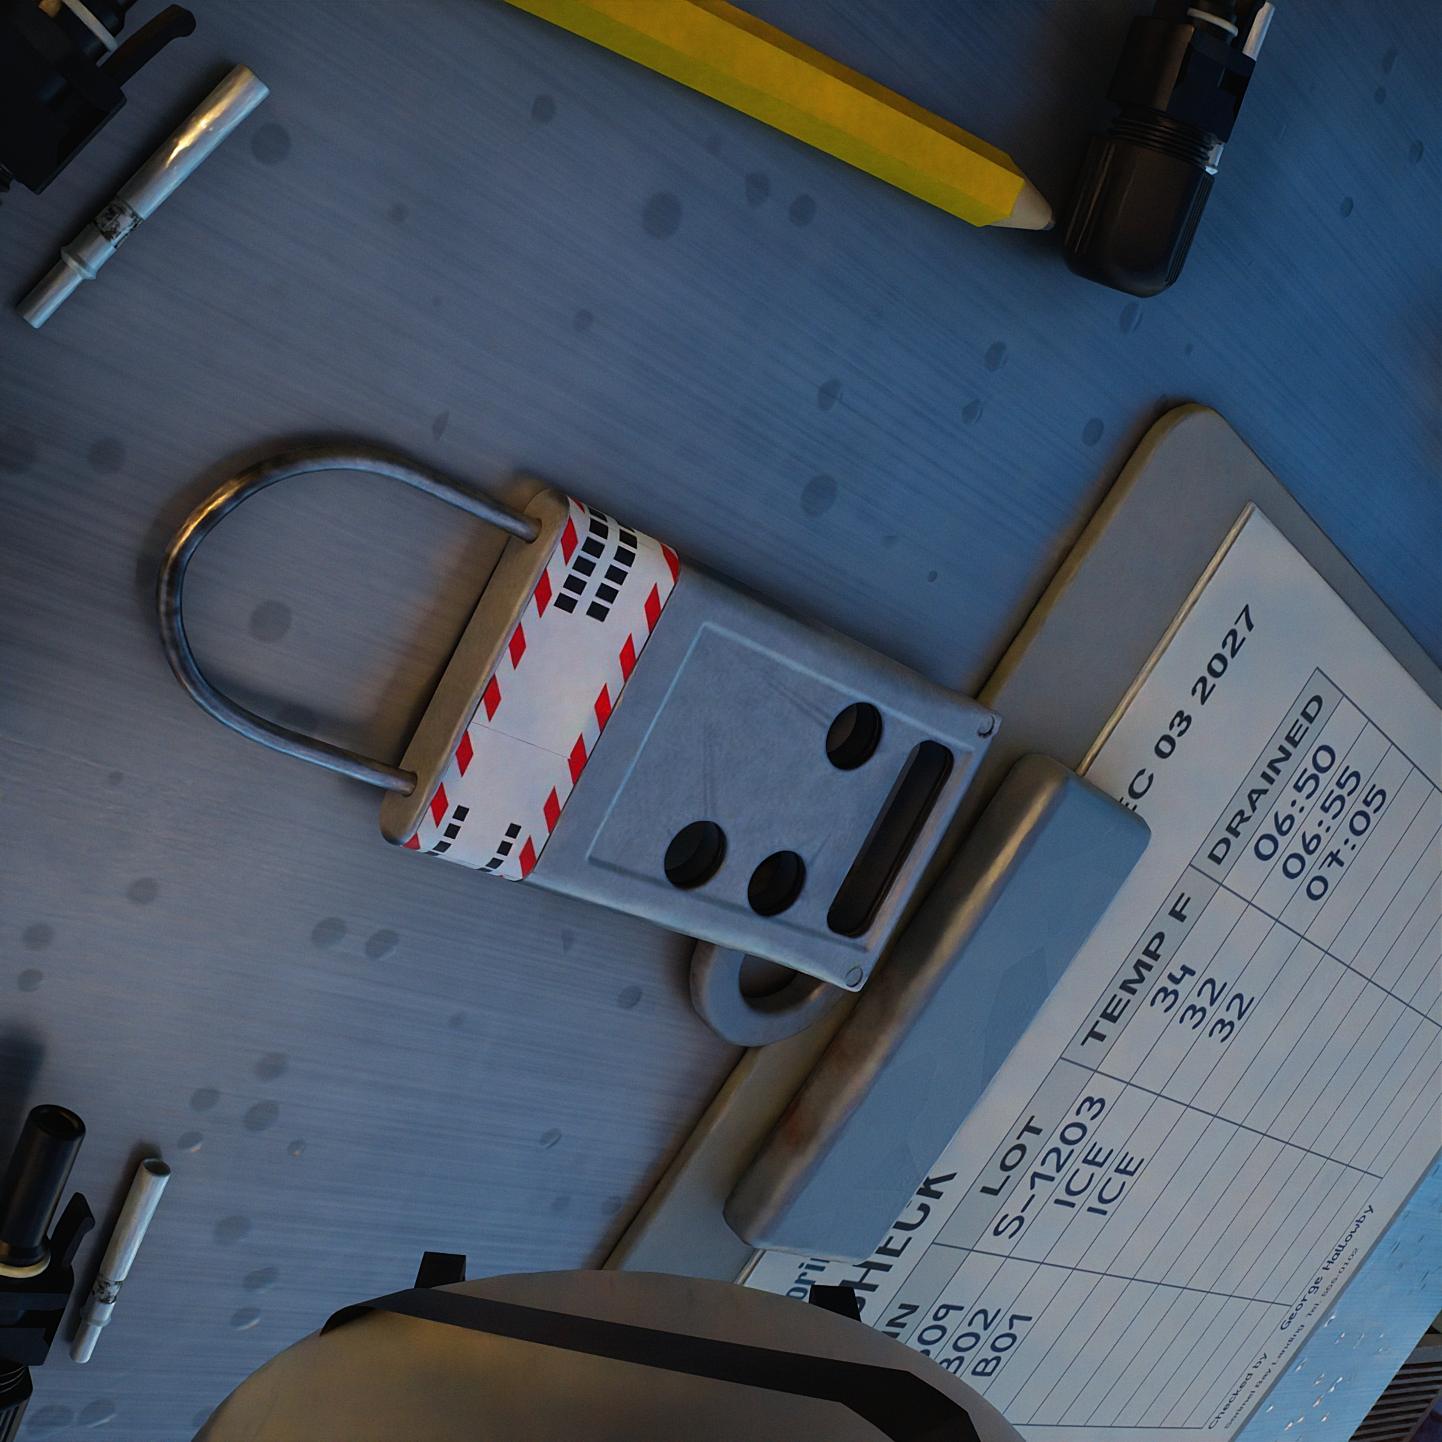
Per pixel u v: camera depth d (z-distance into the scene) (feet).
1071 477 0.871
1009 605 0.887
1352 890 1.231
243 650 0.641
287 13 0.542
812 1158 0.915
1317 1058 1.329
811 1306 0.418
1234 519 0.948
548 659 0.686
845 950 0.848
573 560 0.676
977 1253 1.144
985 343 0.793
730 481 0.742
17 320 0.537
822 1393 0.279
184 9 0.486
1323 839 1.168
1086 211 0.756
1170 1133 1.233
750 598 0.738
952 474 0.820
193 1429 0.810
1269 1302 1.519
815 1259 1.029
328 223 0.585
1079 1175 1.179
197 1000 0.699
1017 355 0.809
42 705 0.602
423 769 0.682
